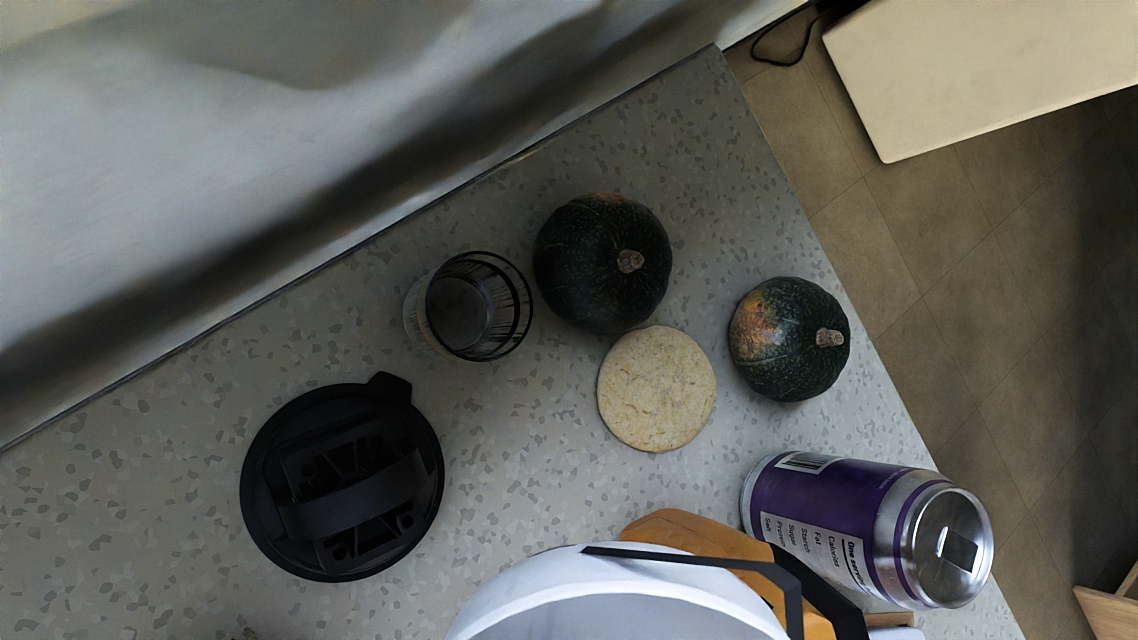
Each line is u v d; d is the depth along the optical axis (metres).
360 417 0.318
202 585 0.298
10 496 0.273
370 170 0.314
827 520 0.345
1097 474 1.796
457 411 0.349
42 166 0.120
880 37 1.356
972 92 1.279
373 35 0.152
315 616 0.316
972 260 1.640
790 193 0.449
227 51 0.119
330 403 0.315
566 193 0.382
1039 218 1.757
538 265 0.345
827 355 0.392
